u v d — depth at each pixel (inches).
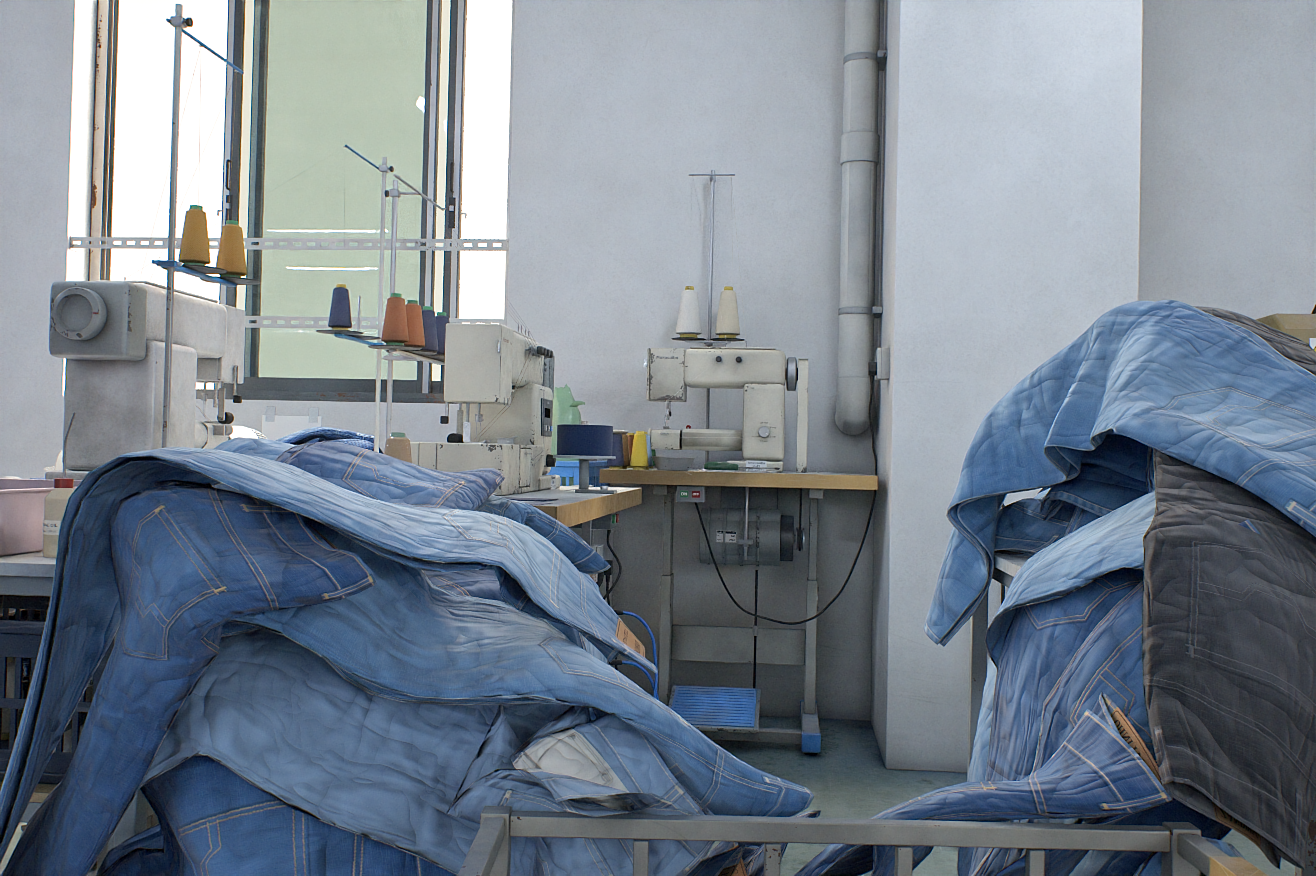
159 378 91.93
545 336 168.22
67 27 176.29
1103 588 48.20
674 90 167.17
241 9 179.63
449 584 52.76
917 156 138.35
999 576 69.65
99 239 175.58
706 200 166.39
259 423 172.07
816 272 164.67
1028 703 49.51
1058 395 64.92
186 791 42.89
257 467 44.39
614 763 43.04
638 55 167.78
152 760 41.17
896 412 137.95
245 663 44.23
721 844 49.01
